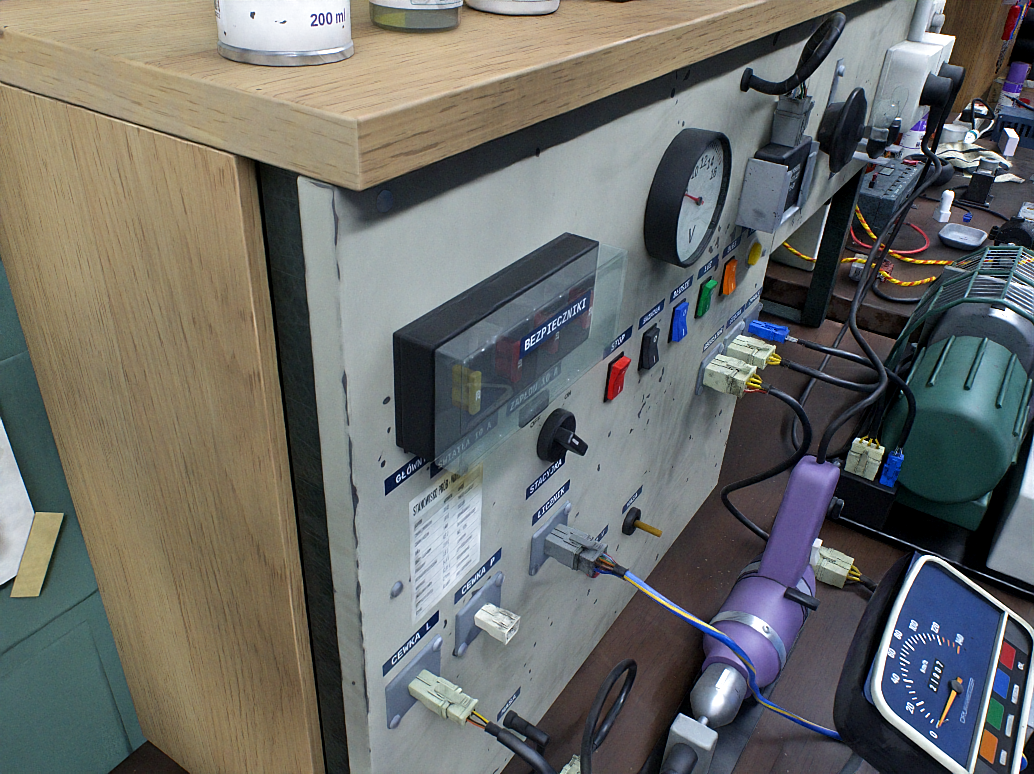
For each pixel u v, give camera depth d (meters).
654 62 0.430
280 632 0.446
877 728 0.497
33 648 0.548
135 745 0.661
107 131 0.340
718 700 0.639
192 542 0.458
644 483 0.713
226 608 0.470
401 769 0.490
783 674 0.745
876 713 0.505
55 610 0.551
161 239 0.352
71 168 0.366
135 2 0.411
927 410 0.840
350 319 0.315
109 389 0.435
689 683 0.732
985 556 0.870
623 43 0.396
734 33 0.510
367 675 0.418
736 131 0.610
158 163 0.331
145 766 0.640
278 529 0.401
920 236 1.591
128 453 0.455
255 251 0.328
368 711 0.432
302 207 0.296
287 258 0.328
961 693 0.531
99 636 0.593
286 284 0.335
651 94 0.469
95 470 0.488
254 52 0.313
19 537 0.505
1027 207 1.741
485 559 0.491
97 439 0.469
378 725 0.446
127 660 0.598
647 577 0.836
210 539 0.445
